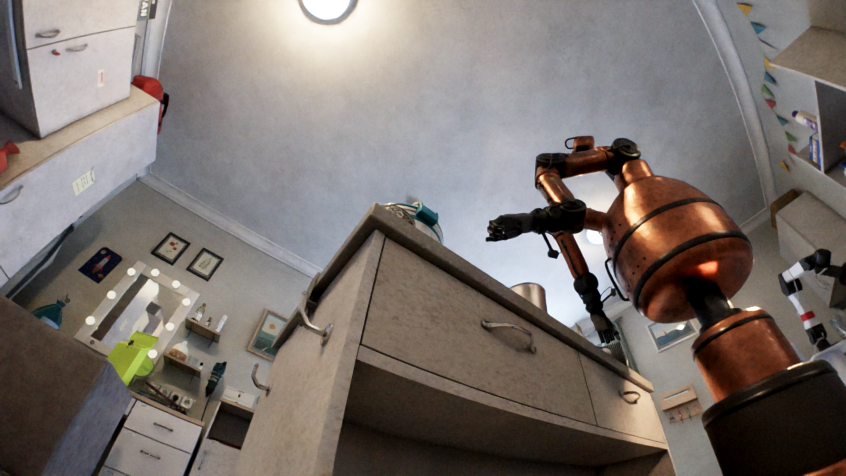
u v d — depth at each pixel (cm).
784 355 37.7
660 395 229.0
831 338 127.2
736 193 199.4
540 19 142.9
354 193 240.1
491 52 159.8
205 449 137.2
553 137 193.5
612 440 55.2
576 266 96.2
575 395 53.4
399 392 35.6
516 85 172.2
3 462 36.1
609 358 73.3
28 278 120.4
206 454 136.0
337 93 184.0
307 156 218.4
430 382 33.9
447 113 189.7
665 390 228.1
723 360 46.9
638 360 266.5
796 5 65.2
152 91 146.5
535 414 42.2
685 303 66.6
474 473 58.6
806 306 90.9
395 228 44.9
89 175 113.9
